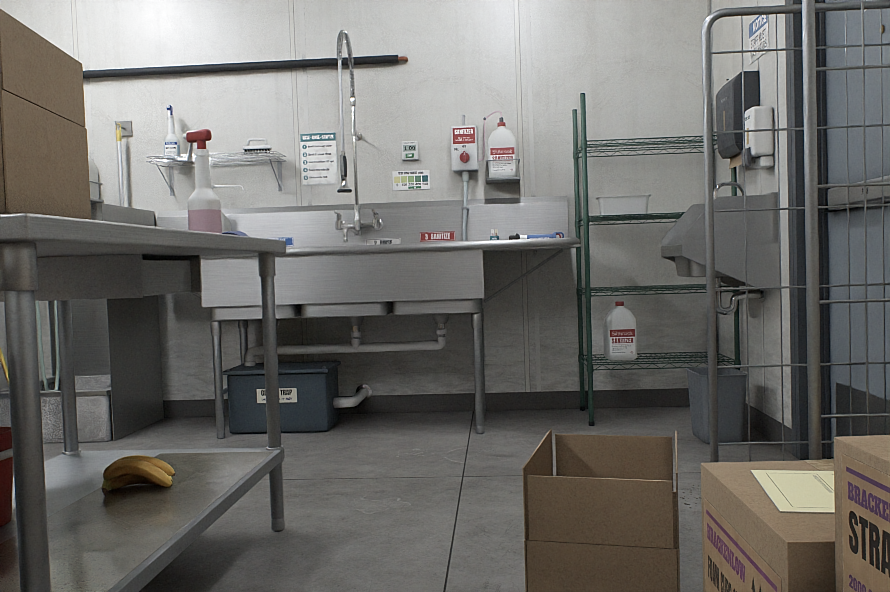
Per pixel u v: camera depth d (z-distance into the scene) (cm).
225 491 204.7
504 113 437.9
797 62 310.5
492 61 437.1
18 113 130.7
